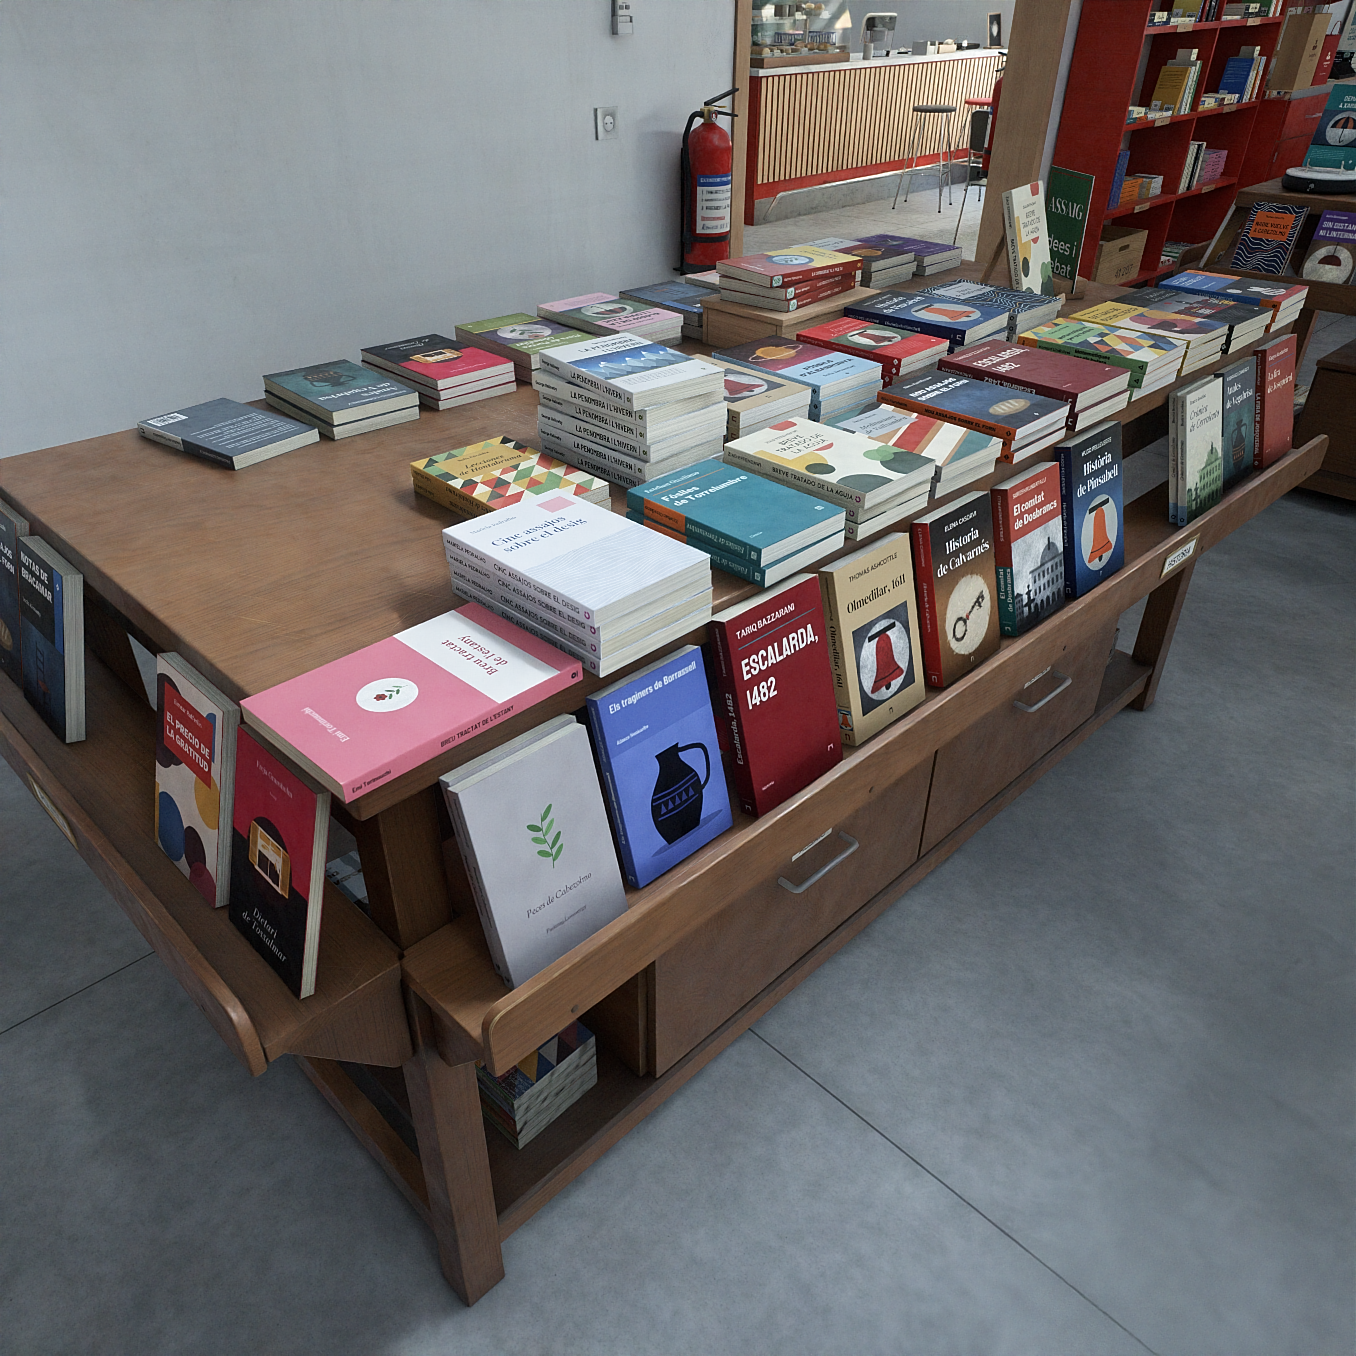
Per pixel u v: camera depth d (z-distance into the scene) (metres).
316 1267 1.407
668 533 1.193
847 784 1.181
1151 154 5.400
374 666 0.954
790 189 7.516
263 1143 1.553
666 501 1.202
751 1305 1.367
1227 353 1.819
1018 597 1.472
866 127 7.804
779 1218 1.460
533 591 0.993
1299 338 3.968
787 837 1.129
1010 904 1.956
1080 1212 1.472
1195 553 1.744
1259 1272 1.410
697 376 1.298
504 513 1.105
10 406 2.404
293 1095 1.619
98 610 1.490
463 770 0.916
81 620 1.229
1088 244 5.048
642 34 3.186
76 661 1.243
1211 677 2.599
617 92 3.201
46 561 1.224
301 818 0.902
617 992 1.446
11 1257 1.423
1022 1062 1.671
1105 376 1.549
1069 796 2.216
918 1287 1.387
